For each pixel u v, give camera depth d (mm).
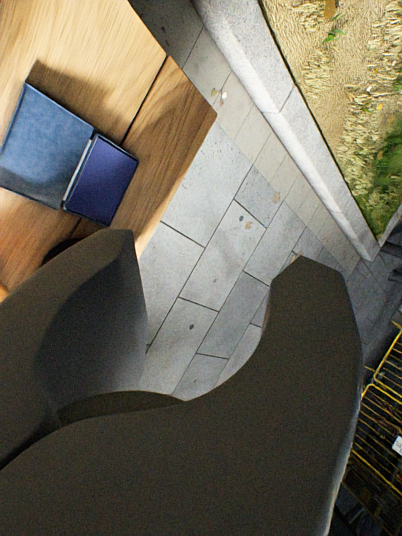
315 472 57
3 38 332
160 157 480
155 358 1805
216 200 1624
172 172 504
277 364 72
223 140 1502
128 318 124
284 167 1868
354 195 2324
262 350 75
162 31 1143
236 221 1788
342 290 100
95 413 77
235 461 58
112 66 392
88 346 102
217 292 1934
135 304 135
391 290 4368
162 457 58
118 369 128
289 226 2154
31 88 351
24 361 72
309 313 88
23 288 91
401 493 4635
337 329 84
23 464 58
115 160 425
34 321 80
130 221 490
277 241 2133
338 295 97
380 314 4499
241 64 1312
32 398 66
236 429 62
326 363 74
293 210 2104
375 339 4877
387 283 4123
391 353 5747
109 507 53
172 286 1665
